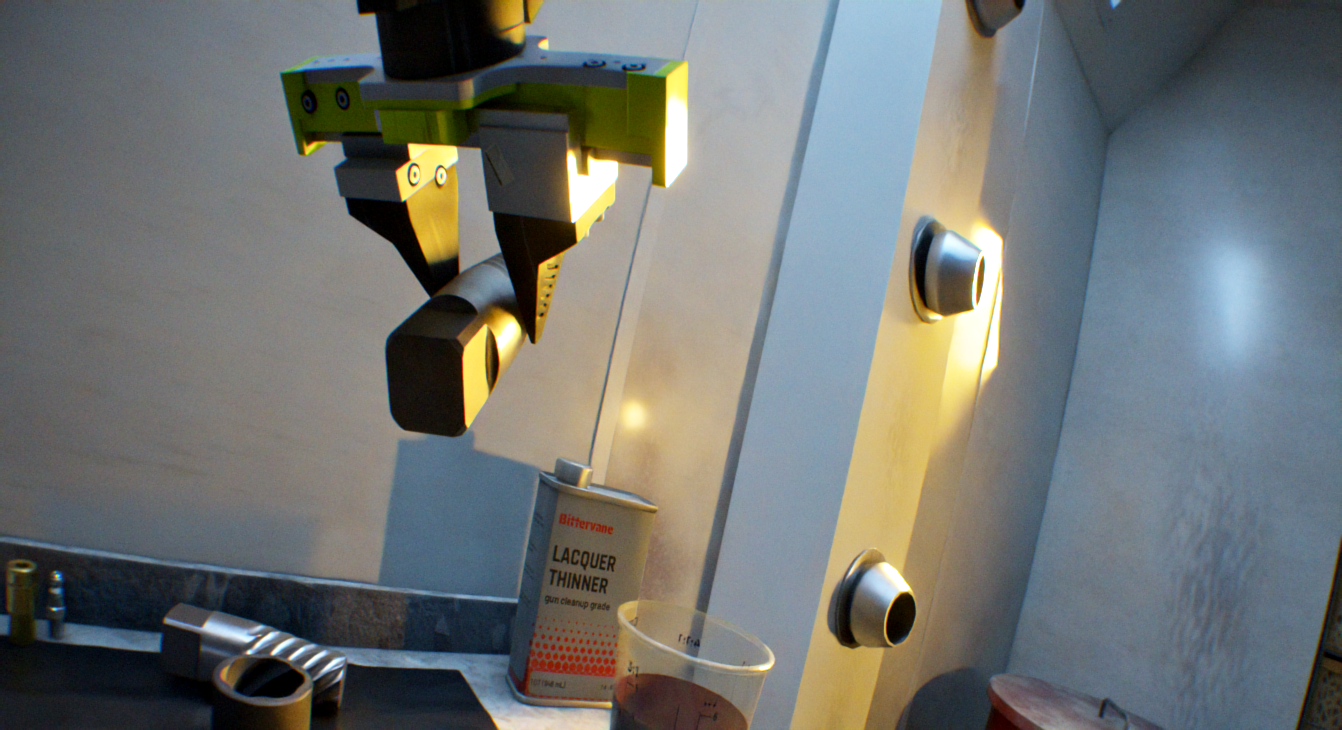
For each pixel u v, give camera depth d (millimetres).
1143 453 1624
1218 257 1493
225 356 433
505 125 199
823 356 829
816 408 833
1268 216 1392
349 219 484
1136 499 1628
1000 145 1245
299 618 495
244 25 379
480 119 199
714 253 783
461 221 558
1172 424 1570
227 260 418
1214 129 1500
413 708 484
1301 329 1326
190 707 342
